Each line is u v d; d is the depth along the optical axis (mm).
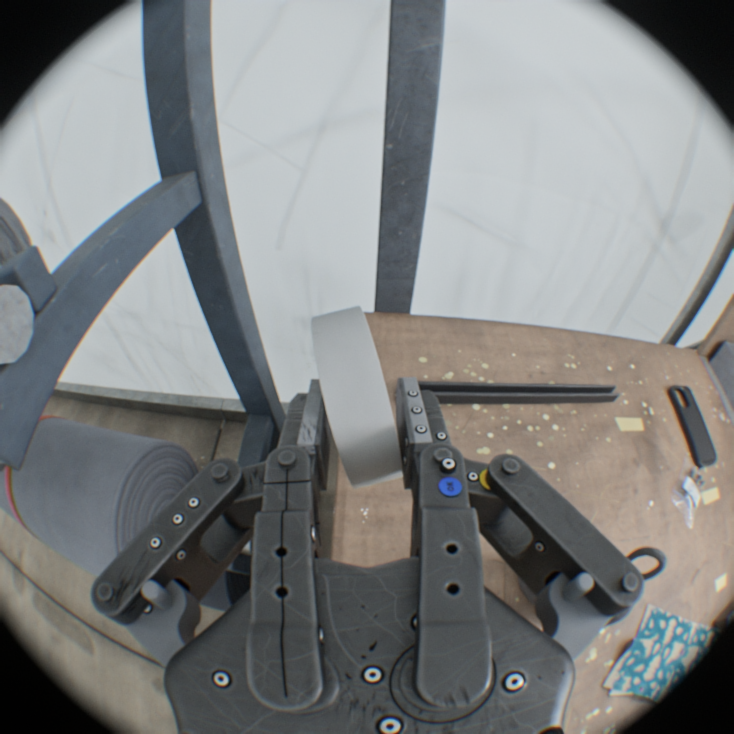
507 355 380
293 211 675
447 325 409
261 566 51
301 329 979
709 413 317
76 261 118
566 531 59
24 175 392
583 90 354
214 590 537
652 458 278
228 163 564
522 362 373
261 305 902
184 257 287
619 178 498
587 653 150
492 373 360
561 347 394
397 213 313
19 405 78
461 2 255
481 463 86
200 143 198
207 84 169
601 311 845
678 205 482
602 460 284
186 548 59
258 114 479
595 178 522
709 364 398
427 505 70
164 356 1091
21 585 545
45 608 542
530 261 744
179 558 56
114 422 1259
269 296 876
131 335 1000
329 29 332
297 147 550
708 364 398
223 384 1217
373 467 105
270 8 273
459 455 83
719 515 201
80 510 251
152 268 776
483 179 591
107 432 372
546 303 848
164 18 83
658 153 396
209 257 289
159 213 180
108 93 331
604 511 245
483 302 869
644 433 303
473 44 338
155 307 899
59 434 323
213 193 247
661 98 267
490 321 419
